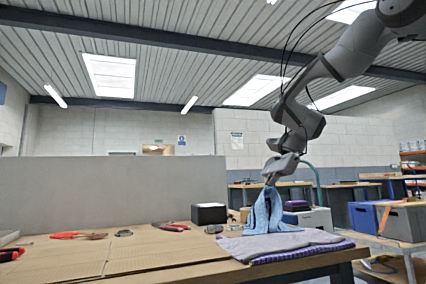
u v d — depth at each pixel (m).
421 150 6.410
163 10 3.610
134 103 7.557
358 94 7.813
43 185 0.910
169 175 1.071
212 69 5.619
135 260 0.510
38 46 4.388
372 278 2.174
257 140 4.113
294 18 3.870
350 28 0.633
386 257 2.232
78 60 4.926
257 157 4.040
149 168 1.049
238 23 3.976
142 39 3.870
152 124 8.350
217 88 6.728
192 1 3.451
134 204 0.998
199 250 0.564
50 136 7.257
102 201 0.962
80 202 0.936
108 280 0.428
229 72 5.814
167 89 6.735
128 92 7.177
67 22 3.609
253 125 4.155
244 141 4.027
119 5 3.470
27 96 6.468
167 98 7.406
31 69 5.197
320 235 0.626
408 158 7.218
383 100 7.983
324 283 1.128
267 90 7.307
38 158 0.924
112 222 0.957
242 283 0.492
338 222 4.276
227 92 7.071
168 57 4.931
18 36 4.057
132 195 1.003
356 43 0.617
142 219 0.995
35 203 0.889
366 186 3.941
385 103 7.917
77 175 0.954
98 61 5.517
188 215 1.059
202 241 0.646
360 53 0.621
